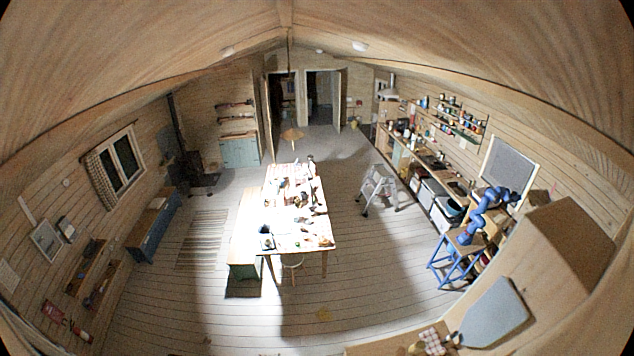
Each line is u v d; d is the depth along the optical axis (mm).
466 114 2813
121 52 566
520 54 472
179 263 2689
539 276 544
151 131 3348
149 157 3301
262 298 2356
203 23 857
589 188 912
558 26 188
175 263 2690
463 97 2909
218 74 4169
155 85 1644
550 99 610
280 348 1824
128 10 339
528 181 1815
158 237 2910
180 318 1974
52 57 212
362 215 3632
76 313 1095
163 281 2389
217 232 3290
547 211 674
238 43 1972
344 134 6880
